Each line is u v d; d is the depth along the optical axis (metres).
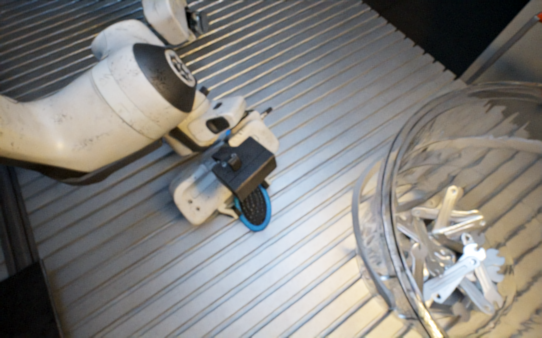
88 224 0.484
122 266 0.454
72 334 0.414
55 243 0.471
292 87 0.625
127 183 0.517
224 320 0.420
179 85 0.271
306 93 0.617
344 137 0.556
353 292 0.434
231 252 0.462
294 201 0.503
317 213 0.489
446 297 0.389
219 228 0.479
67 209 0.501
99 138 0.259
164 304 0.429
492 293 0.389
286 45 0.668
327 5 0.730
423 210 0.443
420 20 1.912
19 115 0.227
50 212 0.494
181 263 0.455
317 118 0.590
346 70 0.642
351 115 0.578
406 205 0.467
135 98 0.250
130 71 0.246
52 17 0.719
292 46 0.666
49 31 0.695
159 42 0.344
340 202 0.498
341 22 0.702
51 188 0.527
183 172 0.423
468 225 0.425
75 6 0.736
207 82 0.620
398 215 0.466
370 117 0.590
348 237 0.471
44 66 0.649
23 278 0.414
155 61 0.256
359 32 0.685
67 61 0.651
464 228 0.426
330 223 0.493
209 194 0.418
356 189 0.337
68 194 0.519
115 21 0.710
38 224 0.488
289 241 0.469
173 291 0.437
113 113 0.252
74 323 0.421
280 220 0.485
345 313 0.432
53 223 0.486
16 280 0.413
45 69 0.641
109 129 0.257
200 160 0.536
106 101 0.250
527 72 0.917
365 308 0.424
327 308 0.425
